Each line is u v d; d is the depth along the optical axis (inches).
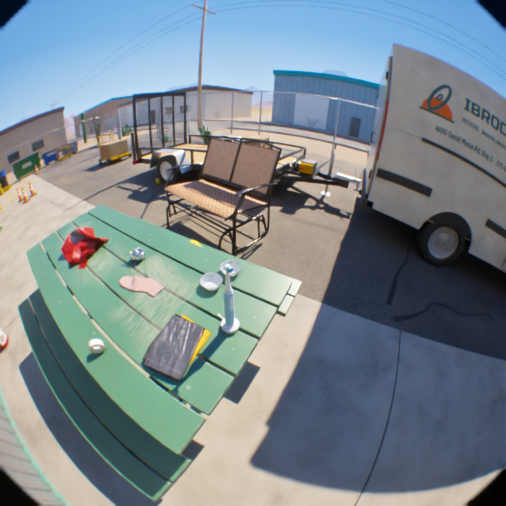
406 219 78.82
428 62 36.62
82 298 25.98
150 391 17.51
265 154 77.50
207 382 19.46
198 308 28.21
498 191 44.23
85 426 17.27
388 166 72.00
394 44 39.73
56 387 20.57
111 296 27.33
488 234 55.39
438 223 71.11
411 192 71.83
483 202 51.90
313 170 117.70
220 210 70.53
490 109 29.48
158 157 136.43
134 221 44.89
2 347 29.01
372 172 80.59
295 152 127.61
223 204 75.28
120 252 35.72
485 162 43.63
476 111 35.25
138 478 13.10
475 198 54.01
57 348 27.01
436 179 62.43
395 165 70.11
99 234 40.15
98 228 42.11
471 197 55.19
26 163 237.96
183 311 26.93
